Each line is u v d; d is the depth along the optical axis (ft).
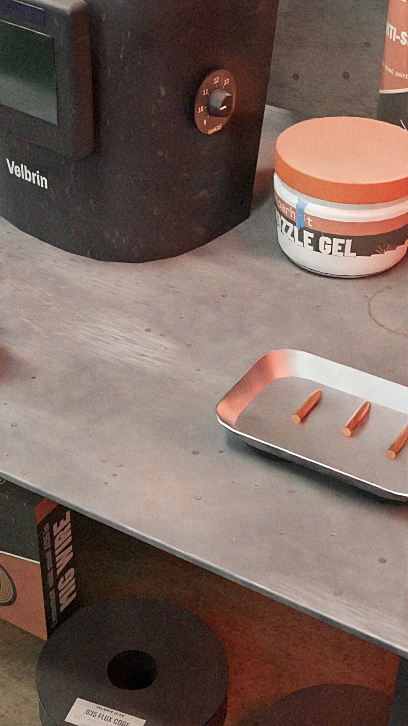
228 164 2.771
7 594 4.248
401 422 2.252
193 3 2.439
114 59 2.466
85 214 2.720
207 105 2.568
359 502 2.126
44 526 3.973
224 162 2.753
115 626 4.105
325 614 1.909
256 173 3.171
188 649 4.027
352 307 2.646
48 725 3.958
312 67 3.471
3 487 3.952
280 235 2.789
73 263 2.780
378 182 2.563
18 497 3.914
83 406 2.340
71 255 2.809
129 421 2.304
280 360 2.364
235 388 2.269
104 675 3.931
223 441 2.259
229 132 2.712
